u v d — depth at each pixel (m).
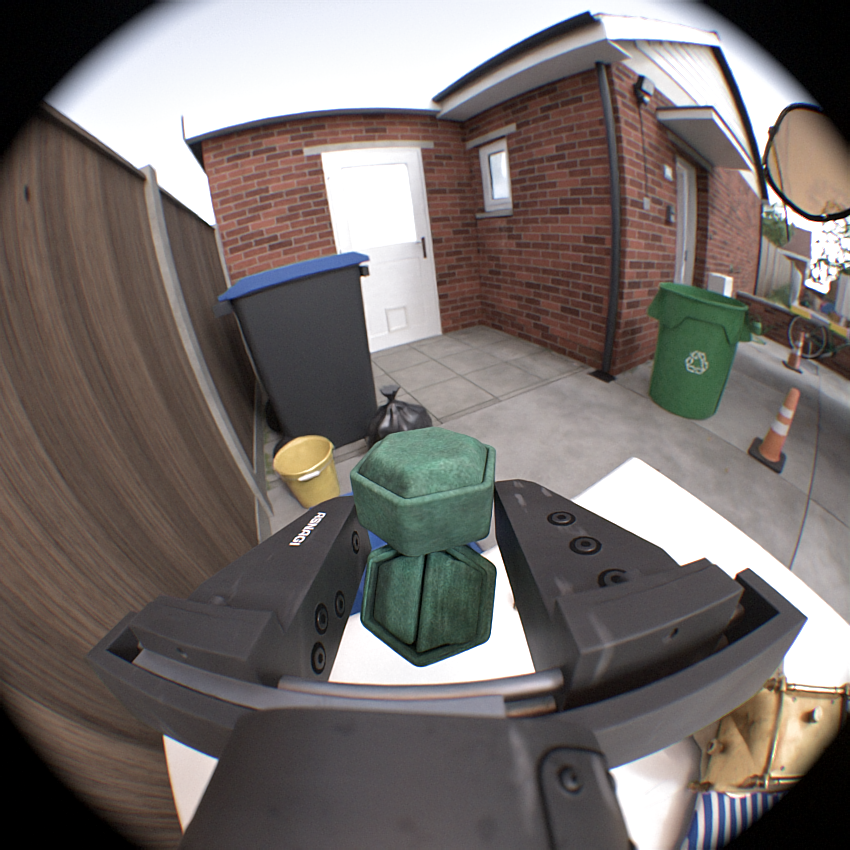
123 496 0.380
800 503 0.893
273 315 1.274
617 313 1.956
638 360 2.299
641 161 1.363
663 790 0.090
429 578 0.097
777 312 2.645
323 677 0.061
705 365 1.413
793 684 0.064
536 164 1.915
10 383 0.152
